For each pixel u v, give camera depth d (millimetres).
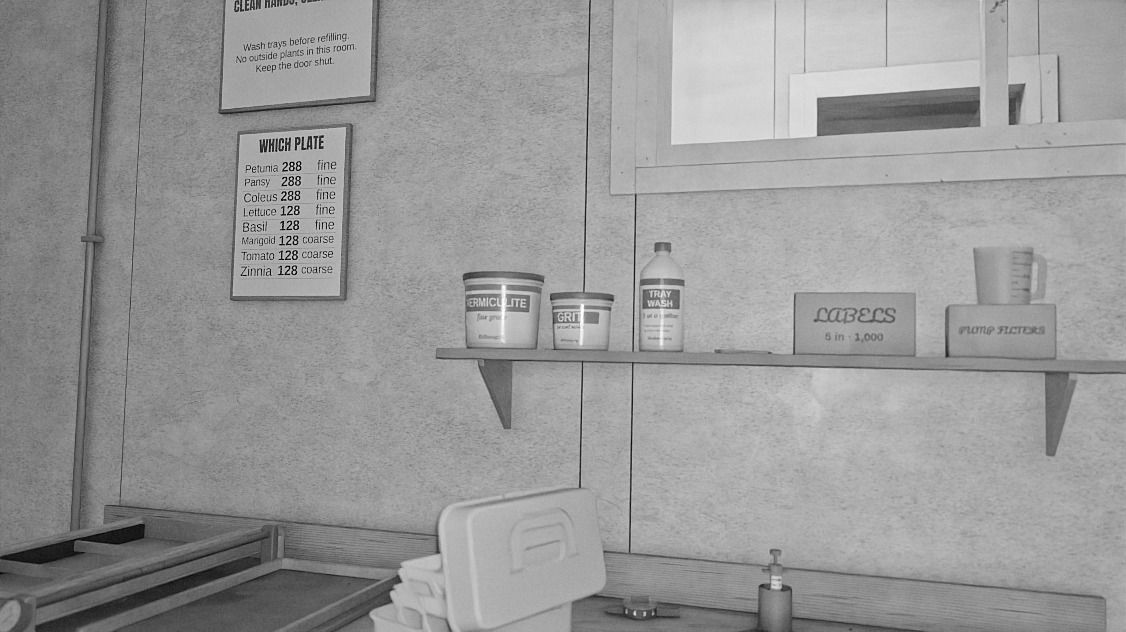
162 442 2093
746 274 1686
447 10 1928
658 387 1725
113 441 2140
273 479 1989
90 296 2165
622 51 1787
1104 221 1501
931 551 1552
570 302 1615
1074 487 1489
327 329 1971
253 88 2057
